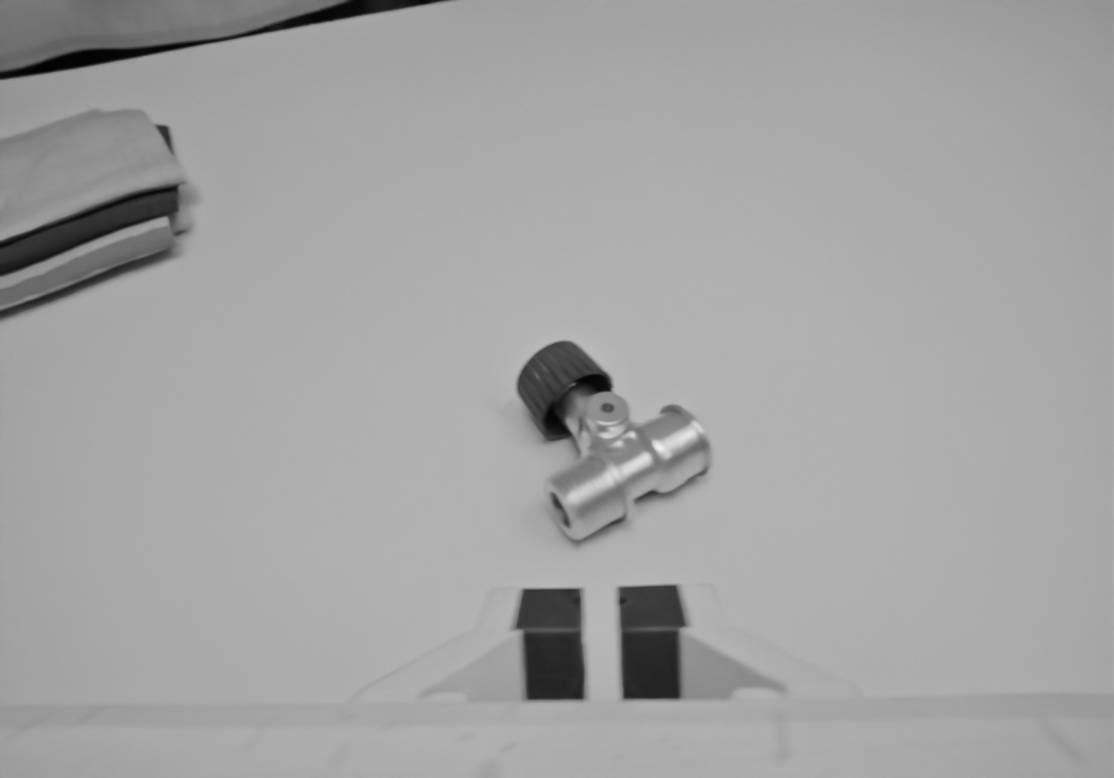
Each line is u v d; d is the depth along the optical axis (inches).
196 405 11.29
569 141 16.01
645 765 2.39
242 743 2.60
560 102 17.22
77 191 13.97
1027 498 9.38
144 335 12.45
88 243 13.47
